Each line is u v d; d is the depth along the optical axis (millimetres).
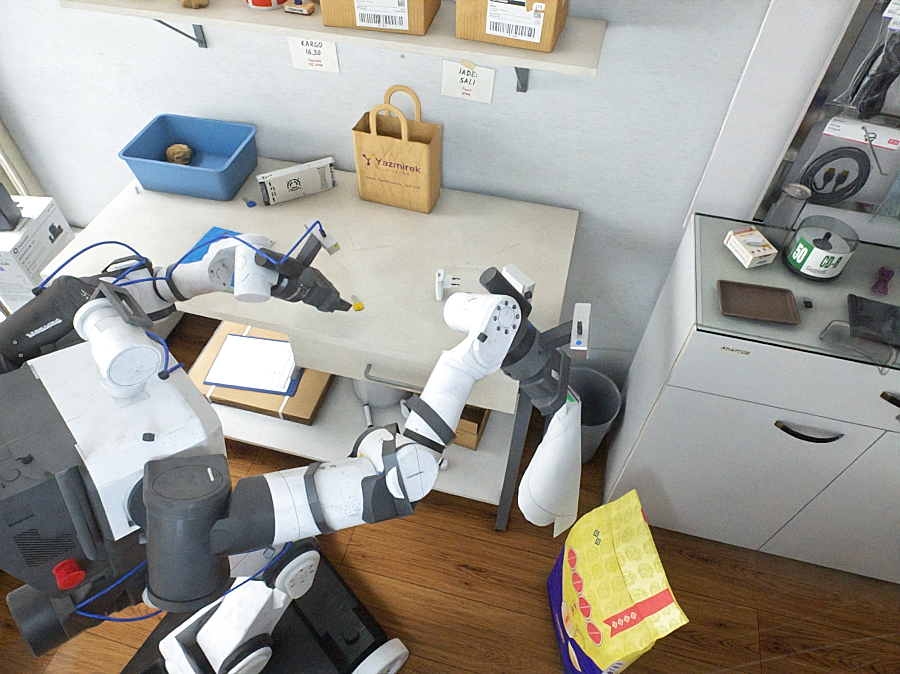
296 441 1955
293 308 1404
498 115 1529
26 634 899
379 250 1541
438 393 869
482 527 1995
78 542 779
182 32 1495
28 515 699
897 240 1483
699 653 1756
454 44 1205
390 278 1475
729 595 1865
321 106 1639
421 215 1635
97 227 1580
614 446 2022
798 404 1369
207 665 1562
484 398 1403
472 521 2008
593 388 2113
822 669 1731
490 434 1986
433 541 1961
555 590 1738
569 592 1584
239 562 1175
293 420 1999
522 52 1188
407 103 1567
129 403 785
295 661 1573
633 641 1314
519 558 1930
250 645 1437
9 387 767
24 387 772
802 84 1274
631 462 1720
